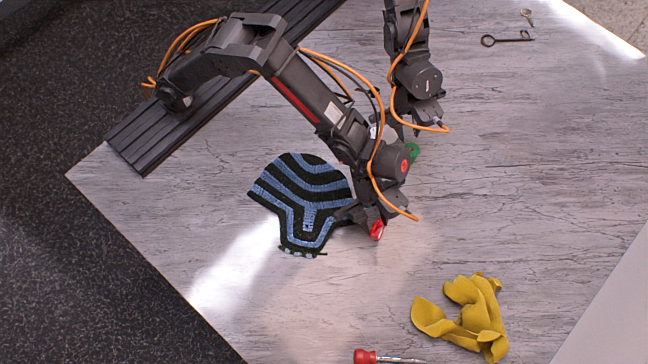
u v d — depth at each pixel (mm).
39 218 1905
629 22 2350
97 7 2274
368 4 1233
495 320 951
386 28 844
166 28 2246
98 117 2071
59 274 1831
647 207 1061
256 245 1000
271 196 1019
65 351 1736
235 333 937
